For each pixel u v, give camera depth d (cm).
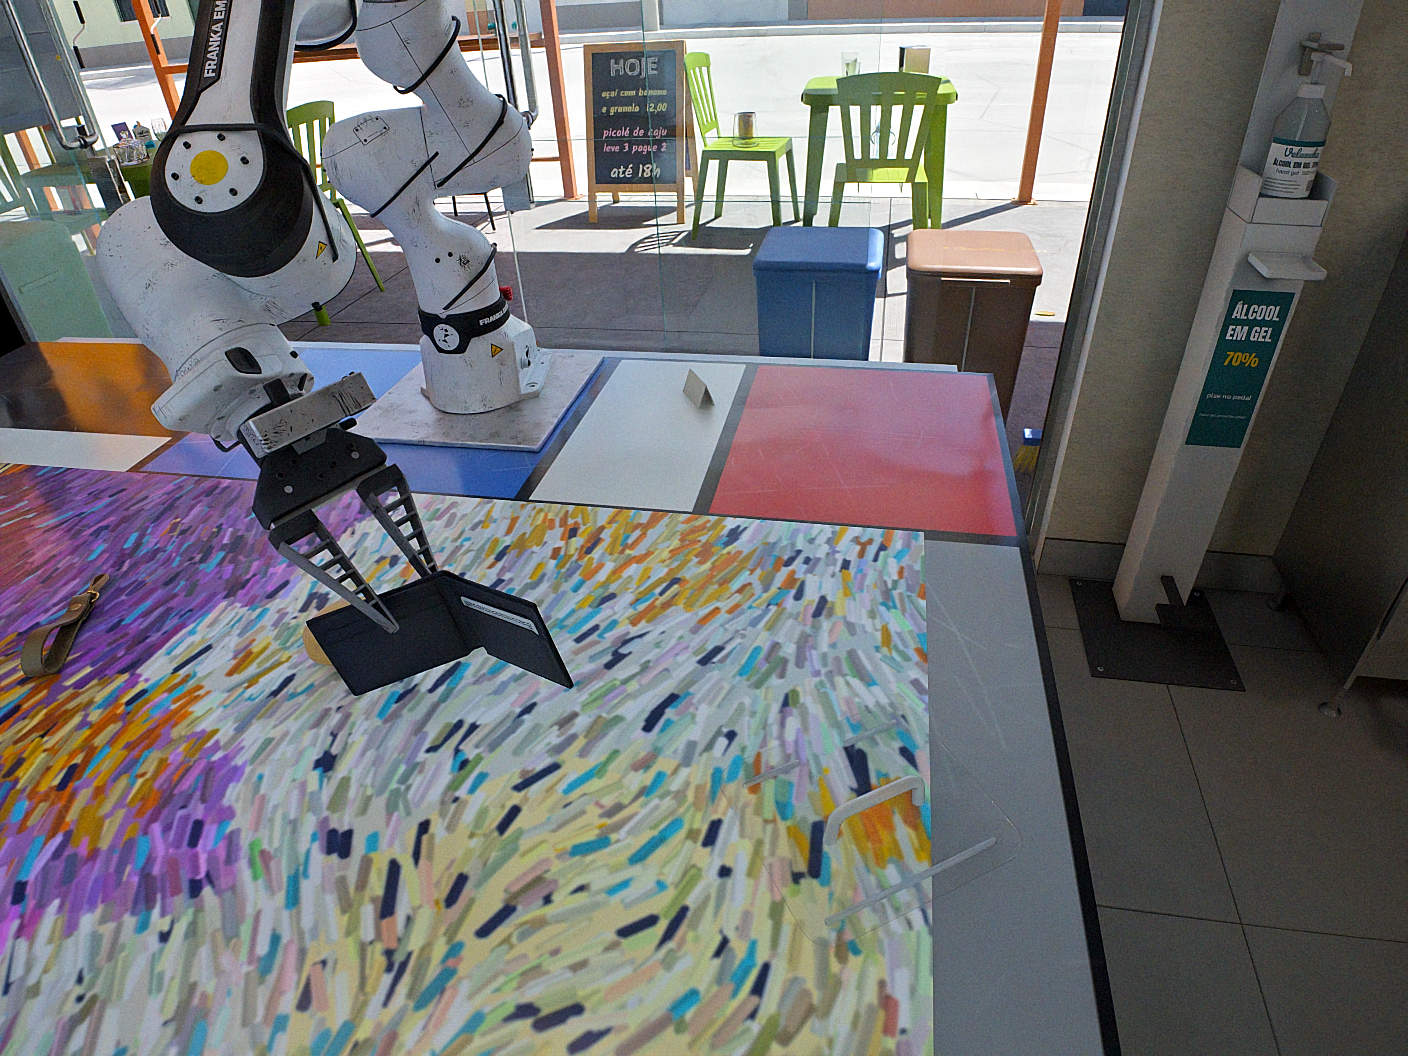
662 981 50.8
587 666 74.1
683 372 124.7
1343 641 146.2
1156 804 139.4
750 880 56.2
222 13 52.2
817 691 70.3
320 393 57.0
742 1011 49.1
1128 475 173.9
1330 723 151.1
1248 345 138.0
